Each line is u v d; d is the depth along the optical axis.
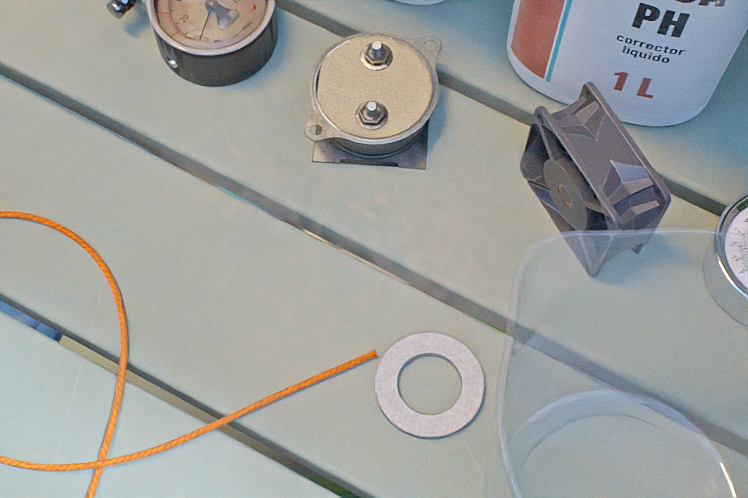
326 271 0.534
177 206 0.545
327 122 0.535
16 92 0.565
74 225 0.541
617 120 0.495
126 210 0.544
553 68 0.538
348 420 0.510
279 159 0.554
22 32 0.577
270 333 0.524
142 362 0.519
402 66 0.544
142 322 0.525
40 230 0.540
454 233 0.541
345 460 0.504
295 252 0.537
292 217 0.555
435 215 0.544
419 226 0.542
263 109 0.563
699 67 0.507
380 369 0.514
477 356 0.521
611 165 0.488
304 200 0.546
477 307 0.535
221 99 0.565
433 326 0.525
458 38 0.577
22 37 0.576
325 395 0.514
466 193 0.548
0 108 0.562
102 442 0.506
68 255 0.536
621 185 0.488
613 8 0.483
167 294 0.530
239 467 0.503
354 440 0.507
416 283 0.547
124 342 0.518
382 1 0.584
